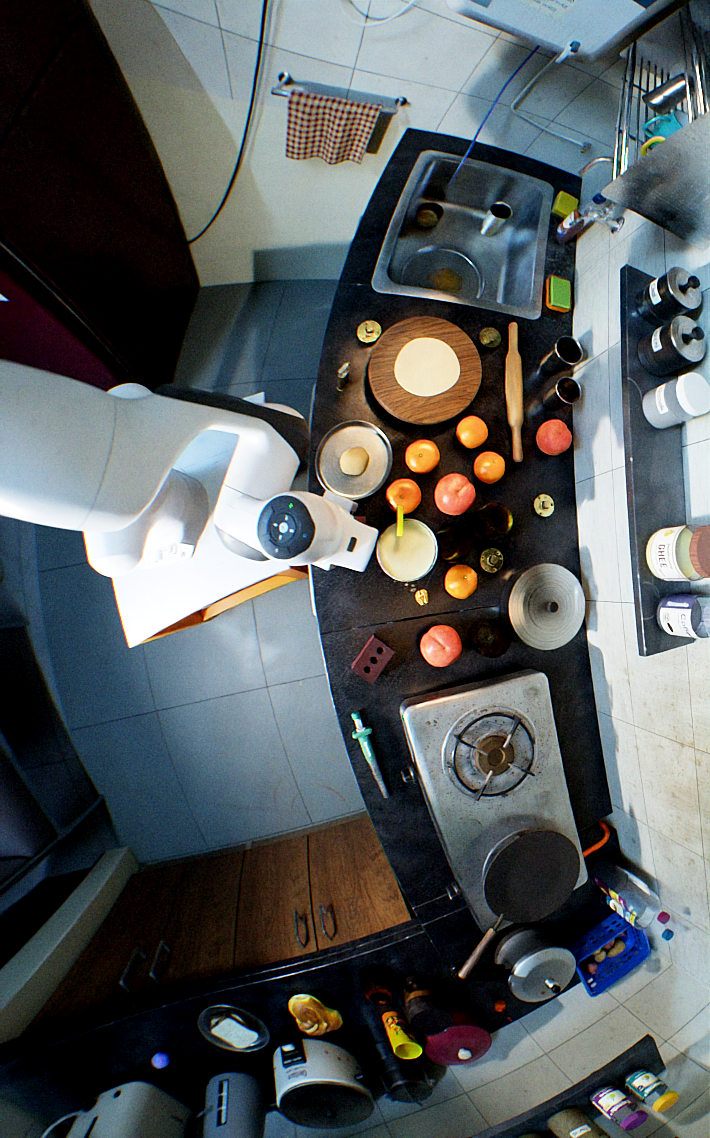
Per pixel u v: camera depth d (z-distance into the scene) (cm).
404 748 68.2
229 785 72.4
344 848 89.2
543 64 33.1
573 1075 62.9
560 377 91.0
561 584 89.2
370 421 59.4
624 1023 84.1
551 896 79.9
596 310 84.6
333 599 57.7
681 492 72.9
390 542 56.2
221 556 42.9
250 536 26.6
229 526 25.1
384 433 62.0
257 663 87.7
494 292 88.7
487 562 80.8
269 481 28.4
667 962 109.2
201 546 38.7
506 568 85.5
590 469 92.9
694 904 92.8
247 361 68.0
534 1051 68.9
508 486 84.3
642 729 93.6
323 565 44.5
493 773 73.3
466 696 71.1
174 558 32.9
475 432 72.7
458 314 68.6
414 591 70.1
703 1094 59.8
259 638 88.6
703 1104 56.4
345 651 59.7
